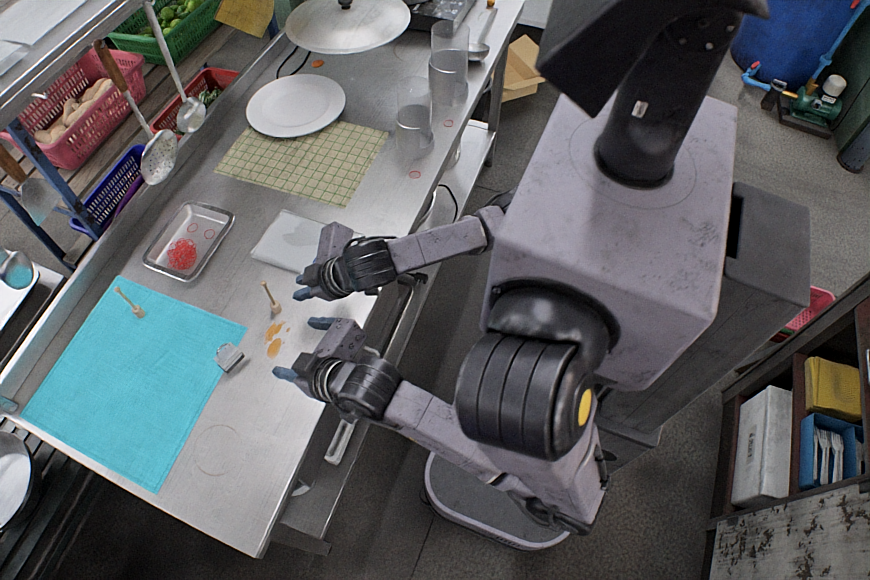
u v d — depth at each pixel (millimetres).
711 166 471
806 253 461
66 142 1129
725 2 248
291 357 990
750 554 1190
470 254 907
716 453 1650
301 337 1013
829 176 2363
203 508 834
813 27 2375
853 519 884
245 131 1328
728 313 487
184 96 1130
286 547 1504
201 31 1375
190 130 1175
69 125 1178
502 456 453
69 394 936
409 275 1775
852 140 2374
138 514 1536
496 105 2038
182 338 1008
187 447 891
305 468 935
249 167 1257
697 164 472
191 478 862
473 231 873
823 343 1339
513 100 2597
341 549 1506
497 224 890
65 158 1085
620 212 439
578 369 406
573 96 332
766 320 470
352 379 684
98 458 871
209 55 1370
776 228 477
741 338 508
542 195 448
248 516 831
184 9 1439
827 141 2507
